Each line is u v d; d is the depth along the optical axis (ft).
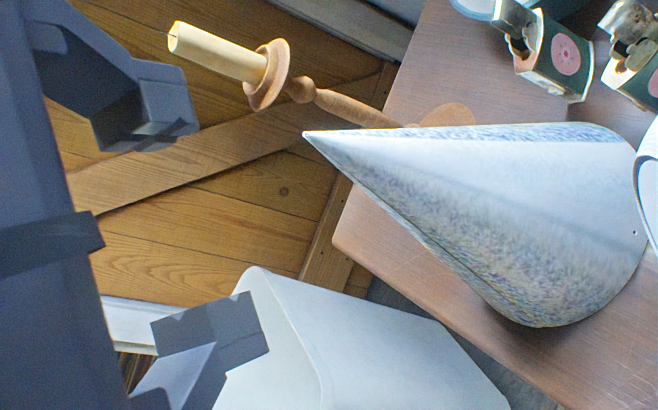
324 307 3.880
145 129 0.442
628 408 0.902
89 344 0.302
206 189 4.484
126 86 0.432
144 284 4.488
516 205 0.882
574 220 0.904
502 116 1.227
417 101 1.450
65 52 0.382
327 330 3.628
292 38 4.435
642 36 0.828
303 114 4.589
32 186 0.304
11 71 0.316
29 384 0.272
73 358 0.292
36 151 0.313
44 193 0.308
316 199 4.947
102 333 0.312
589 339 0.975
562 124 1.018
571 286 0.946
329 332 3.618
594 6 1.112
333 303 4.001
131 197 4.184
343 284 5.257
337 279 5.211
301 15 4.334
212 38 1.032
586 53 1.078
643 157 0.705
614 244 0.923
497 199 0.875
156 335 0.444
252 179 4.629
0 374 0.264
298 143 4.646
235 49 1.053
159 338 0.442
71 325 0.297
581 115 1.081
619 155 0.959
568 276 0.935
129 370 9.745
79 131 3.963
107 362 0.308
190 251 4.575
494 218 0.882
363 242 1.491
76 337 0.297
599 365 0.952
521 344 1.072
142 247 4.395
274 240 4.882
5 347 0.269
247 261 4.835
